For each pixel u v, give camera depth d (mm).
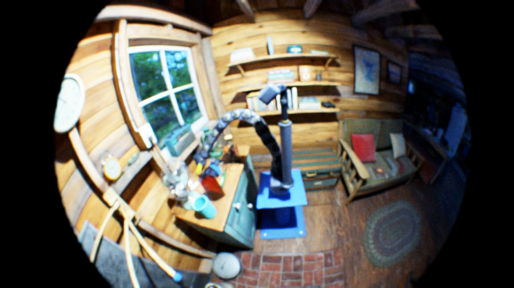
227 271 581
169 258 446
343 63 999
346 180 1223
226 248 956
